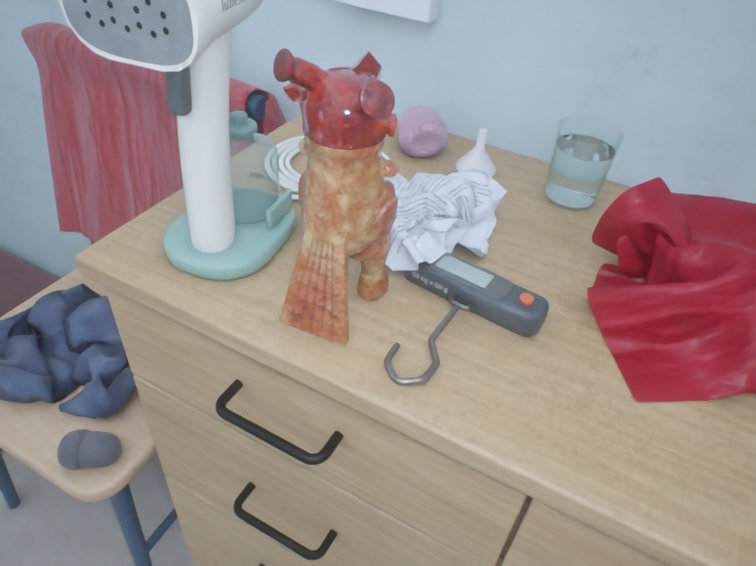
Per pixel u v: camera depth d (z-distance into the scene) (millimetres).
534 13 661
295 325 488
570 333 507
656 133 670
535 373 469
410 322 504
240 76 921
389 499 534
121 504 935
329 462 550
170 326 552
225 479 700
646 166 696
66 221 1179
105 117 1000
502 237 609
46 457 894
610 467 408
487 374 465
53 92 1024
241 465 654
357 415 482
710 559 363
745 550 368
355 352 474
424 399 442
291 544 616
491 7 680
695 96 630
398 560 595
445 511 499
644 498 391
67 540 1247
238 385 543
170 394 644
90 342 1017
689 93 631
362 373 458
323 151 402
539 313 486
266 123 856
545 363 478
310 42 824
